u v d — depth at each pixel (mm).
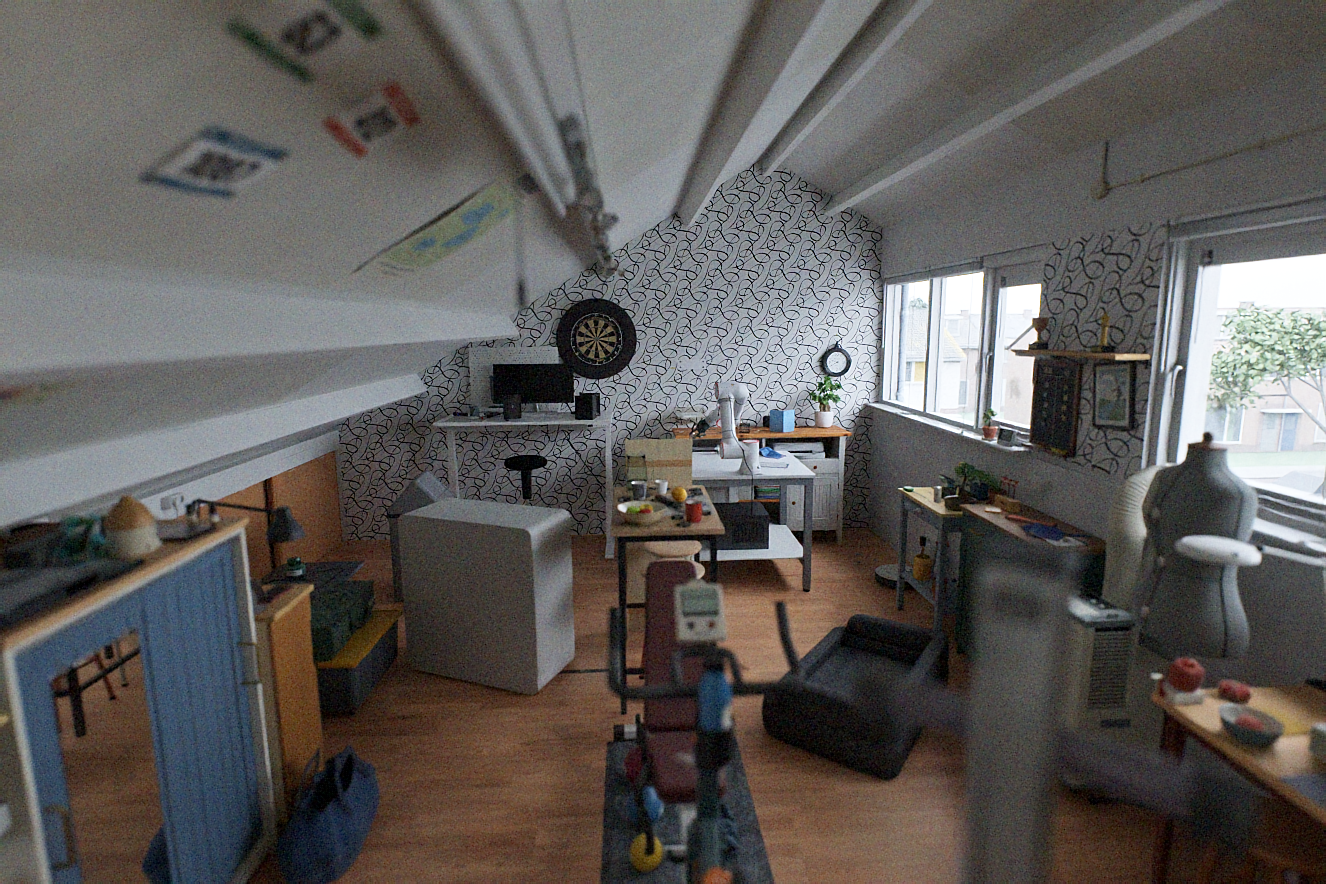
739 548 4888
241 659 2274
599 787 2732
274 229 1494
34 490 1978
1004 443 3849
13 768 1416
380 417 5764
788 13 1932
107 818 1653
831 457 5700
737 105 2778
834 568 5172
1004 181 3916
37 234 1030
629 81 1940
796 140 4587
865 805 2620
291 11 889
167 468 2508
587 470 5948
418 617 3595
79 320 1176
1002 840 591
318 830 2238
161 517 3565
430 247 2287
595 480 5967
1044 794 566
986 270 4174
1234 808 531
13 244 1019
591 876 2290
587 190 1484
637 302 5751
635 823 2472
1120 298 3009
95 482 2186
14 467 1961
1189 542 1934
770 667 3681
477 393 5724
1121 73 2644
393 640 3640
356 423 5759
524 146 1075
